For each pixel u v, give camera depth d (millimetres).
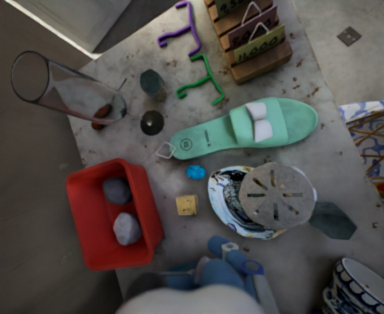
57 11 1090
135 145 392
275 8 242
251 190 277
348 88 899
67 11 1115
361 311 230
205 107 342
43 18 1080
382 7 860
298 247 300
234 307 63
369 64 875
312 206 237
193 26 341
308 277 297
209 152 322
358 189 273
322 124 285
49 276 344
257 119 253
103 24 1275
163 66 367
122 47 396
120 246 400
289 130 287
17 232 325
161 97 347
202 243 350
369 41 874
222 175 309
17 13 491
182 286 94
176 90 351
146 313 61
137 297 69
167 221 372
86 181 385
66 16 1130
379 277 260
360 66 884
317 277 293
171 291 70
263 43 259
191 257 358
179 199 342
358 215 274
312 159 290
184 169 358
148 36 376
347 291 237
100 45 1356
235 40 275
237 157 326
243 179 313
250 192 277
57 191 407
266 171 270
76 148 493
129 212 397
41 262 340
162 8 1194
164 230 375
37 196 370
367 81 877
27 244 331
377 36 866
